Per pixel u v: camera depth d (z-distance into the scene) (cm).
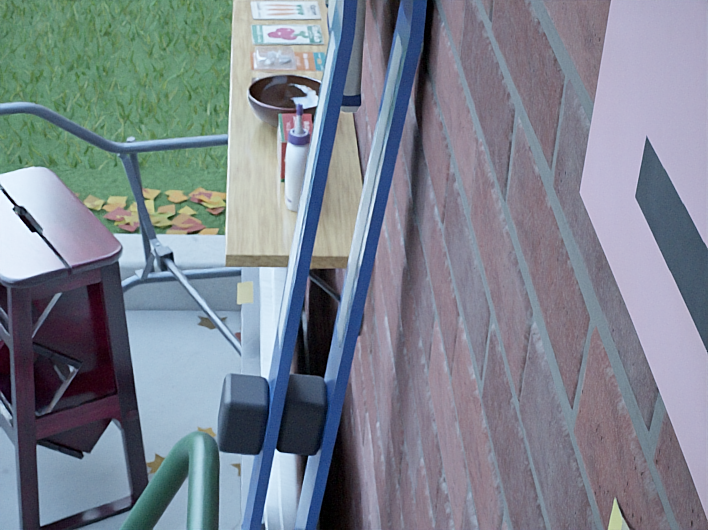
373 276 176.1
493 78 93.9
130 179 306.2
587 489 68.0
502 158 90.6
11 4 516.7
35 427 262.5
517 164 85.8
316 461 151.5
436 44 121.8
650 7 55.8
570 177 71.6
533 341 80.0
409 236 138.8
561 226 74.4
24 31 493.7
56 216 263.9
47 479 290.7
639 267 57.0
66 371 307.9
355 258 139.9
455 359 108.5
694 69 50.4
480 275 99.2
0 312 266.1
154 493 120.6
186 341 336.5
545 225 77.8
